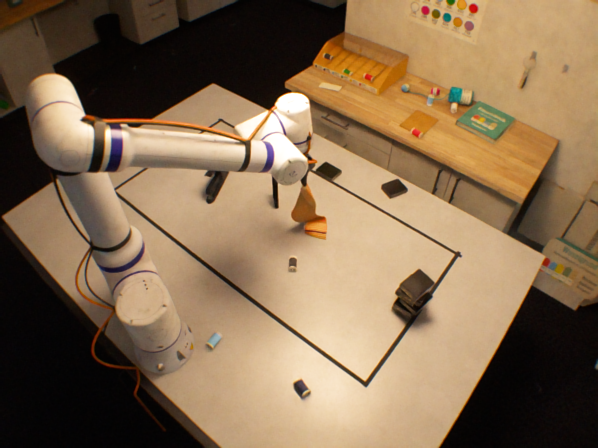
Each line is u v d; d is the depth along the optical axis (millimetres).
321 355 1439
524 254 1724
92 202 1084
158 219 1804
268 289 1600
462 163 1993
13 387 2083
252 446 1244
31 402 2041
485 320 1530
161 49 4352
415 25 2296
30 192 3004
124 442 1952
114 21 4018
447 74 2354
